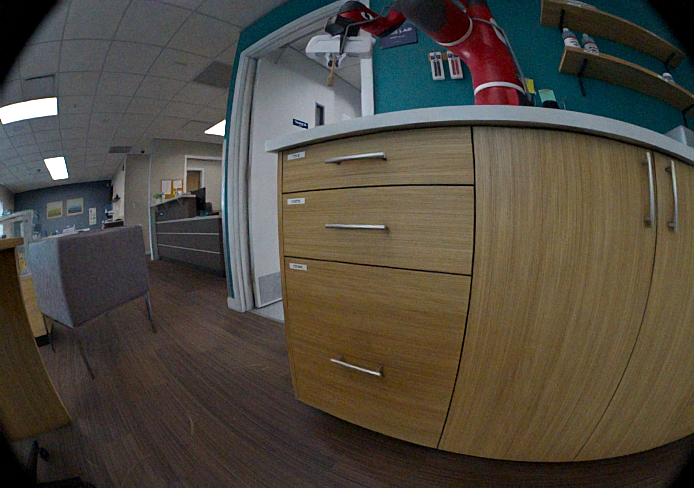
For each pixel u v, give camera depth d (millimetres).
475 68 461
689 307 163
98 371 764
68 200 4209
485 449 480
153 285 2404
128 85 1613
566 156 329
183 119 3189
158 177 3903
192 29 1216
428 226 495
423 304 524
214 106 3024
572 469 364
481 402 480
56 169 2668
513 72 405
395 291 552
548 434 389
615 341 304
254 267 1858
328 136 544
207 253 2911
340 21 539
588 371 341
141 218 4618
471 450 501
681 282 186
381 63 1008
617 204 284
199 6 962
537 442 404
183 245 3308
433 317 517
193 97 2551
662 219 215
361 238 574
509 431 445
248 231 1896
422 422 565
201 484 433
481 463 540
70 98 1086
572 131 311
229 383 979
